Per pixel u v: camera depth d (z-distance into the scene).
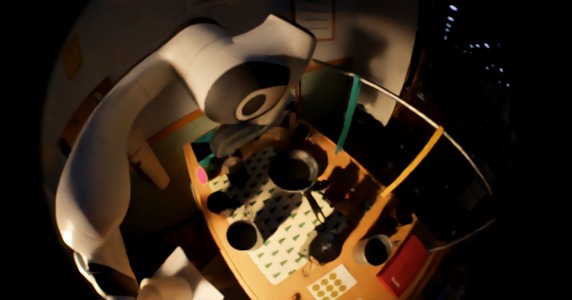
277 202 0.541
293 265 0.382
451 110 2.288
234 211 0.518
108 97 0.088
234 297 0.790
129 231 0.805
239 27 0.608
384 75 1.114
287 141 0.742
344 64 1.287
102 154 0.076
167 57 0.134
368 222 0.442
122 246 0.118
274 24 0.131
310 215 0.496
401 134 1.867
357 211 0.479
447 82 4.008
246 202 0.549
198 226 1.272
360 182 0.557
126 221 0.745
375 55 1.073
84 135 0.057
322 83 1.276
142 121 0.575
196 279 0.420
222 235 0.461
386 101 1.245
